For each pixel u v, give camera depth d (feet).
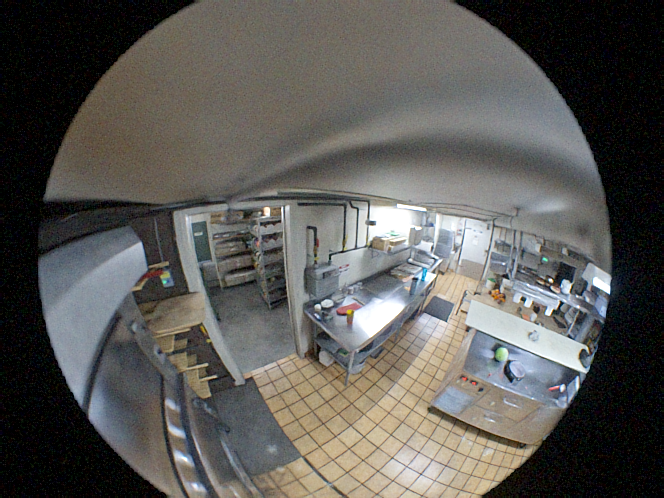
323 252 5.696
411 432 2.727
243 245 12.038
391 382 5.035
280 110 0.383
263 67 0.171
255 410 3.763
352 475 1.575
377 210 7.056
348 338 4.353
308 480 1.422
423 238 11.034
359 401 4.387
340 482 1.349
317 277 4.882
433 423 2.770
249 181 1.779
